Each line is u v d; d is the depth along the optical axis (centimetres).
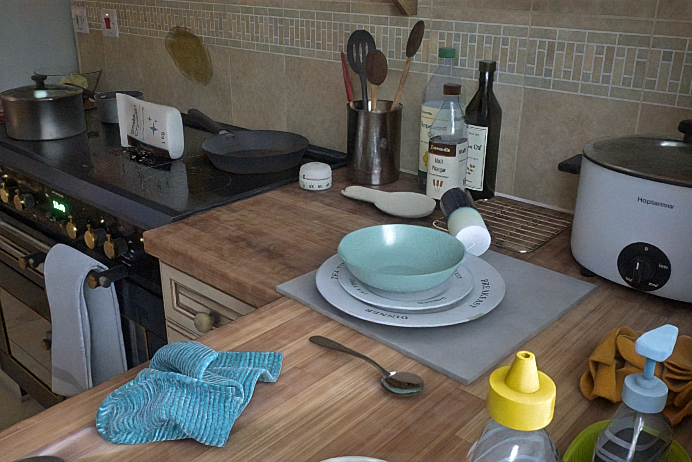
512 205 126.4
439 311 87.7
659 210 89.3
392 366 79.0
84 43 231.4
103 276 131.7
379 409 71.4
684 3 105.1
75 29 231.0
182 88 200.3
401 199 130.4
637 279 91.3
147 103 157.4
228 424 64.9
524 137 129.8
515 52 126.2
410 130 147.7
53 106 171.5
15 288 180.8
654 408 52.9
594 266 99.2
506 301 92.4
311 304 91.6
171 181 142.4
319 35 158.0
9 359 201.4
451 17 133.2
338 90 158.7
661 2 107.2
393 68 146.3
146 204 128.7
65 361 144.6
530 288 96.1
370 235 100.3
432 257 98.3
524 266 103.0
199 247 111.2
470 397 73.5
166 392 65.7
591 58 117.0
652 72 111.0
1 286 188.0
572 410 71.5
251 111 182.0
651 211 90.0
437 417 70.3
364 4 146.7
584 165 99.5
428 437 67.3
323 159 158.6
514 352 82.0
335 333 85.9
